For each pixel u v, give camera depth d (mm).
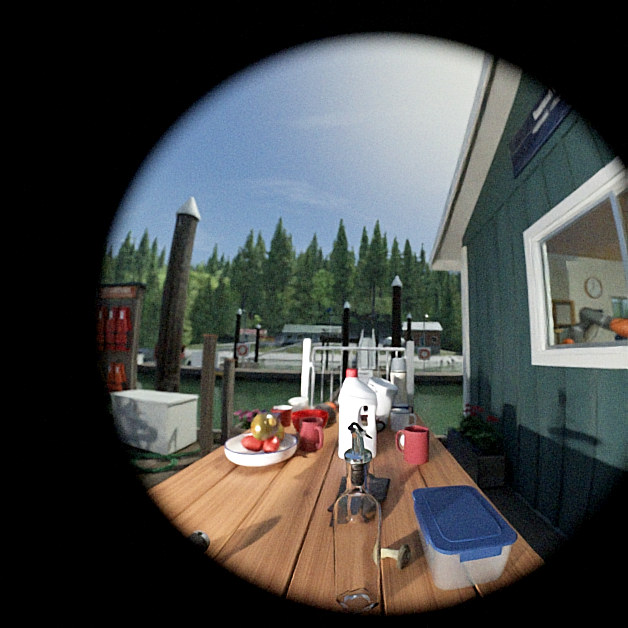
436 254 3478
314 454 804
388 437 1000
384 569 339
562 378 1442
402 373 1413
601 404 1156
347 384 806
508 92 1795
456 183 2442
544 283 1677
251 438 744
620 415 1029
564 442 1393
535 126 1585
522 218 1912
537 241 1736
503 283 2225
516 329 1978
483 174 2479
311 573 321
